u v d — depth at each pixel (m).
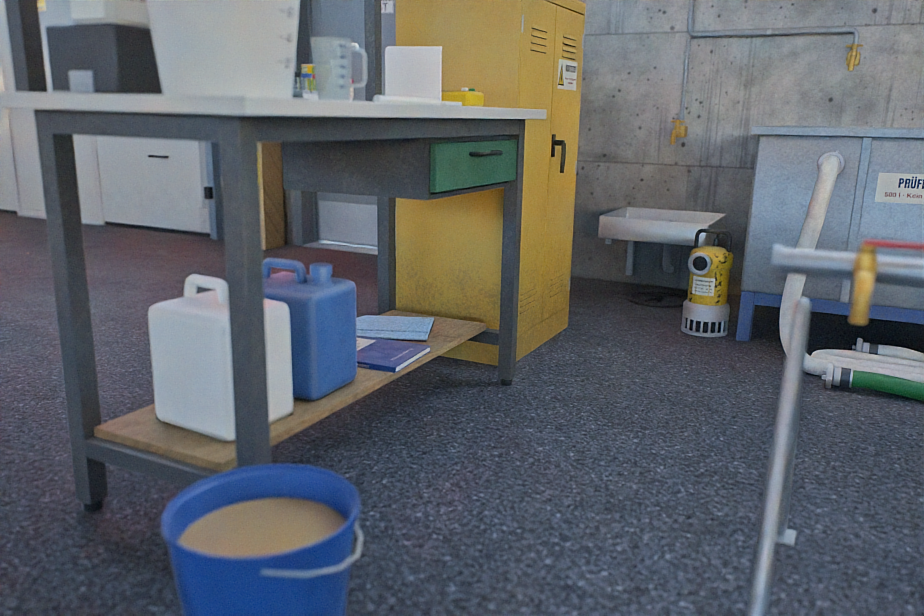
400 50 2.059
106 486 1.676
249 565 1.040
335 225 5.017
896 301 2.772
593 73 3.923
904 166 2.677
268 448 1.429
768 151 2.859
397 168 1.916
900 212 2.710
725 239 3.799
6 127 5.942
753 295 2.991
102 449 1.589
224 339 1.499
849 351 2.748
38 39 1.470
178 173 5.246
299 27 4.703
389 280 2.604
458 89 2.532
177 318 1.550
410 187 1.910
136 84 1.407
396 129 1.681
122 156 5.451
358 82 4.721
